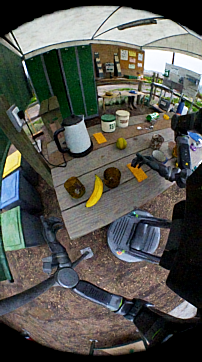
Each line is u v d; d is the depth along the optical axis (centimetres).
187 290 5.3
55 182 53.8
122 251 68.9
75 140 51.6
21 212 70.2
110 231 83.4
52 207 122.6
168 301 47.1
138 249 64.3
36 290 14.9
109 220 42.8
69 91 144.3
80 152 59.1
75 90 147.4
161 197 119.9
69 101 162.4
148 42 69.4
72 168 57.7
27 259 85.9
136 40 70.5
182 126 30.7
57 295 63.9
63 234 105.5
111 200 47.2
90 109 197.9
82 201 47.8
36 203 109.7
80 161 59.8
